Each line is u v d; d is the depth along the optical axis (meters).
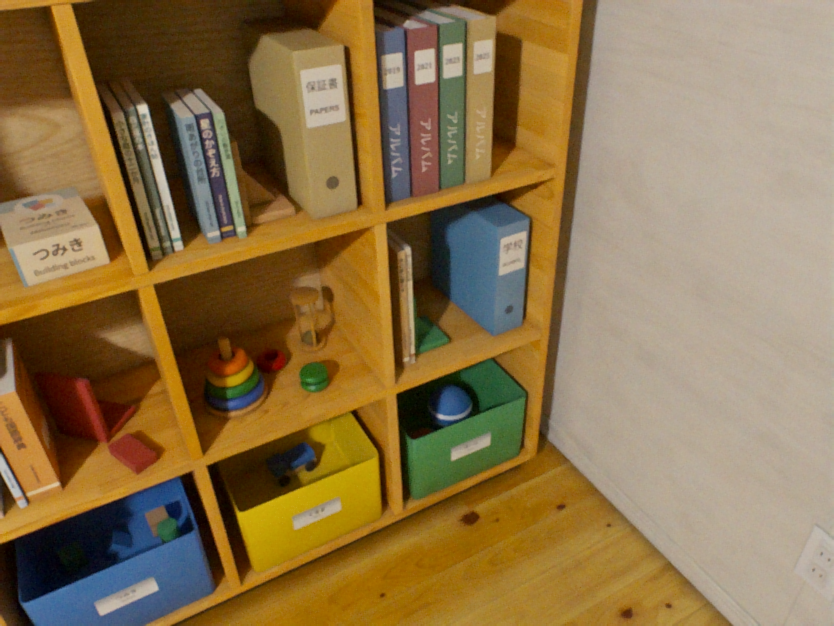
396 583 1.402
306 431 1.597
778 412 1.075
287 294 1.421
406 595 1.379
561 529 1.504
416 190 1.094
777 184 0.960
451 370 1.320
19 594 1.111
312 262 1.413
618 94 1.179
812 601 1.126
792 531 1.120
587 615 1.334
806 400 1.022
